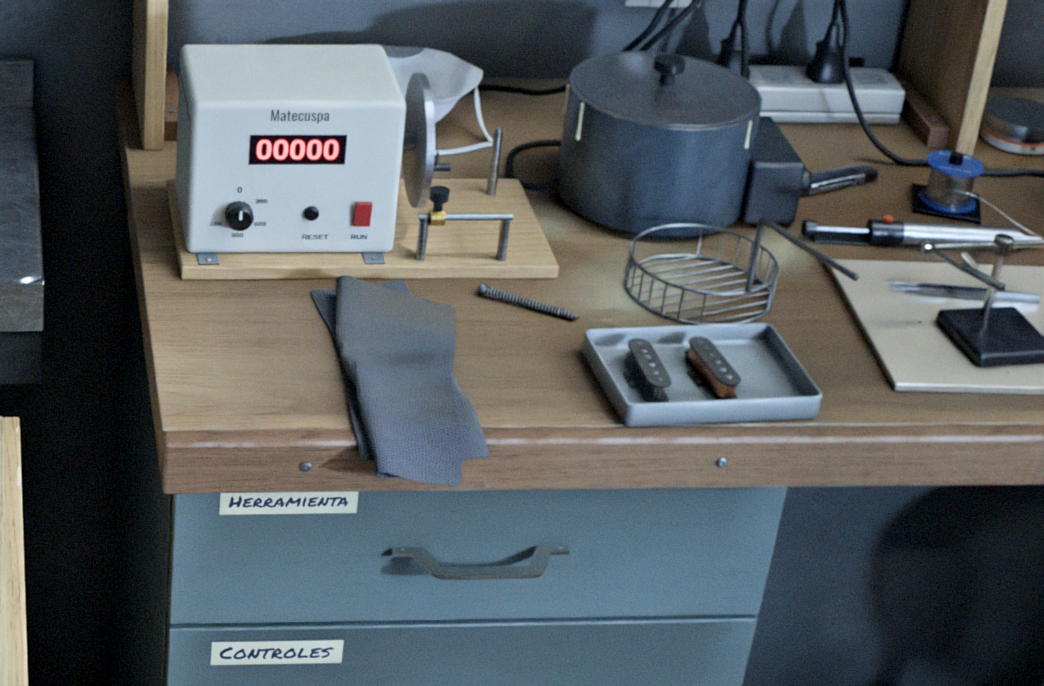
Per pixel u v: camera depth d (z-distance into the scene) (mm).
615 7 2079
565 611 1703
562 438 1580
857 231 1836
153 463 1811
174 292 1750
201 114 1707
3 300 1827
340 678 1732
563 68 2113
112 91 2112
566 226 1855
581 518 1654
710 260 1809
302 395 1624
